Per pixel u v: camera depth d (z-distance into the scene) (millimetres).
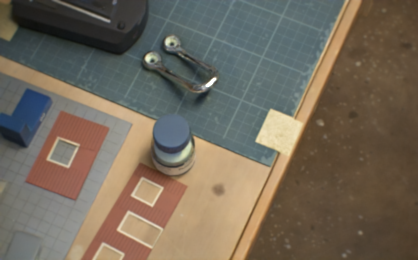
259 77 750
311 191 1531
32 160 717
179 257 683
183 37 768
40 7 746
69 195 701
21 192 705
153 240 689
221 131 728
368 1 1637
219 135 726
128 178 712
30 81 753
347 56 1649
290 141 725
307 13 777
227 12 779
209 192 706
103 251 686
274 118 732
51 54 762
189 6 782
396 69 1636
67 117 731
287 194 1529
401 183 1535
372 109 1600
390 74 1631
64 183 705
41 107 725
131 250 683
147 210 697
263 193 706
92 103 743
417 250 1482
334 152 1563
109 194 706
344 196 1526
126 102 740
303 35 768
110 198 705
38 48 765
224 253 684
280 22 774
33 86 747
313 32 769
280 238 1494
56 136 724
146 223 695
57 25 748
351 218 1508
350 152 1563
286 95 742
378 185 1534
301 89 744
